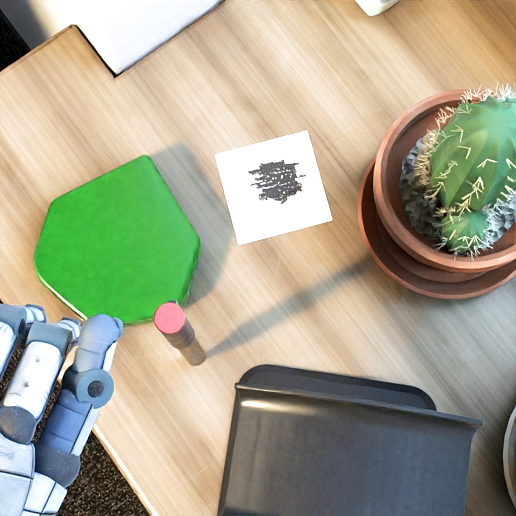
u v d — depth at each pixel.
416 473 0.386
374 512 0.382
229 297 0.661
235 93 0.687
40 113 0.689
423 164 0.601
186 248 0.647
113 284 0.644
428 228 0.594
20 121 0.688
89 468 1.463
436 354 0.651
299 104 0.685
